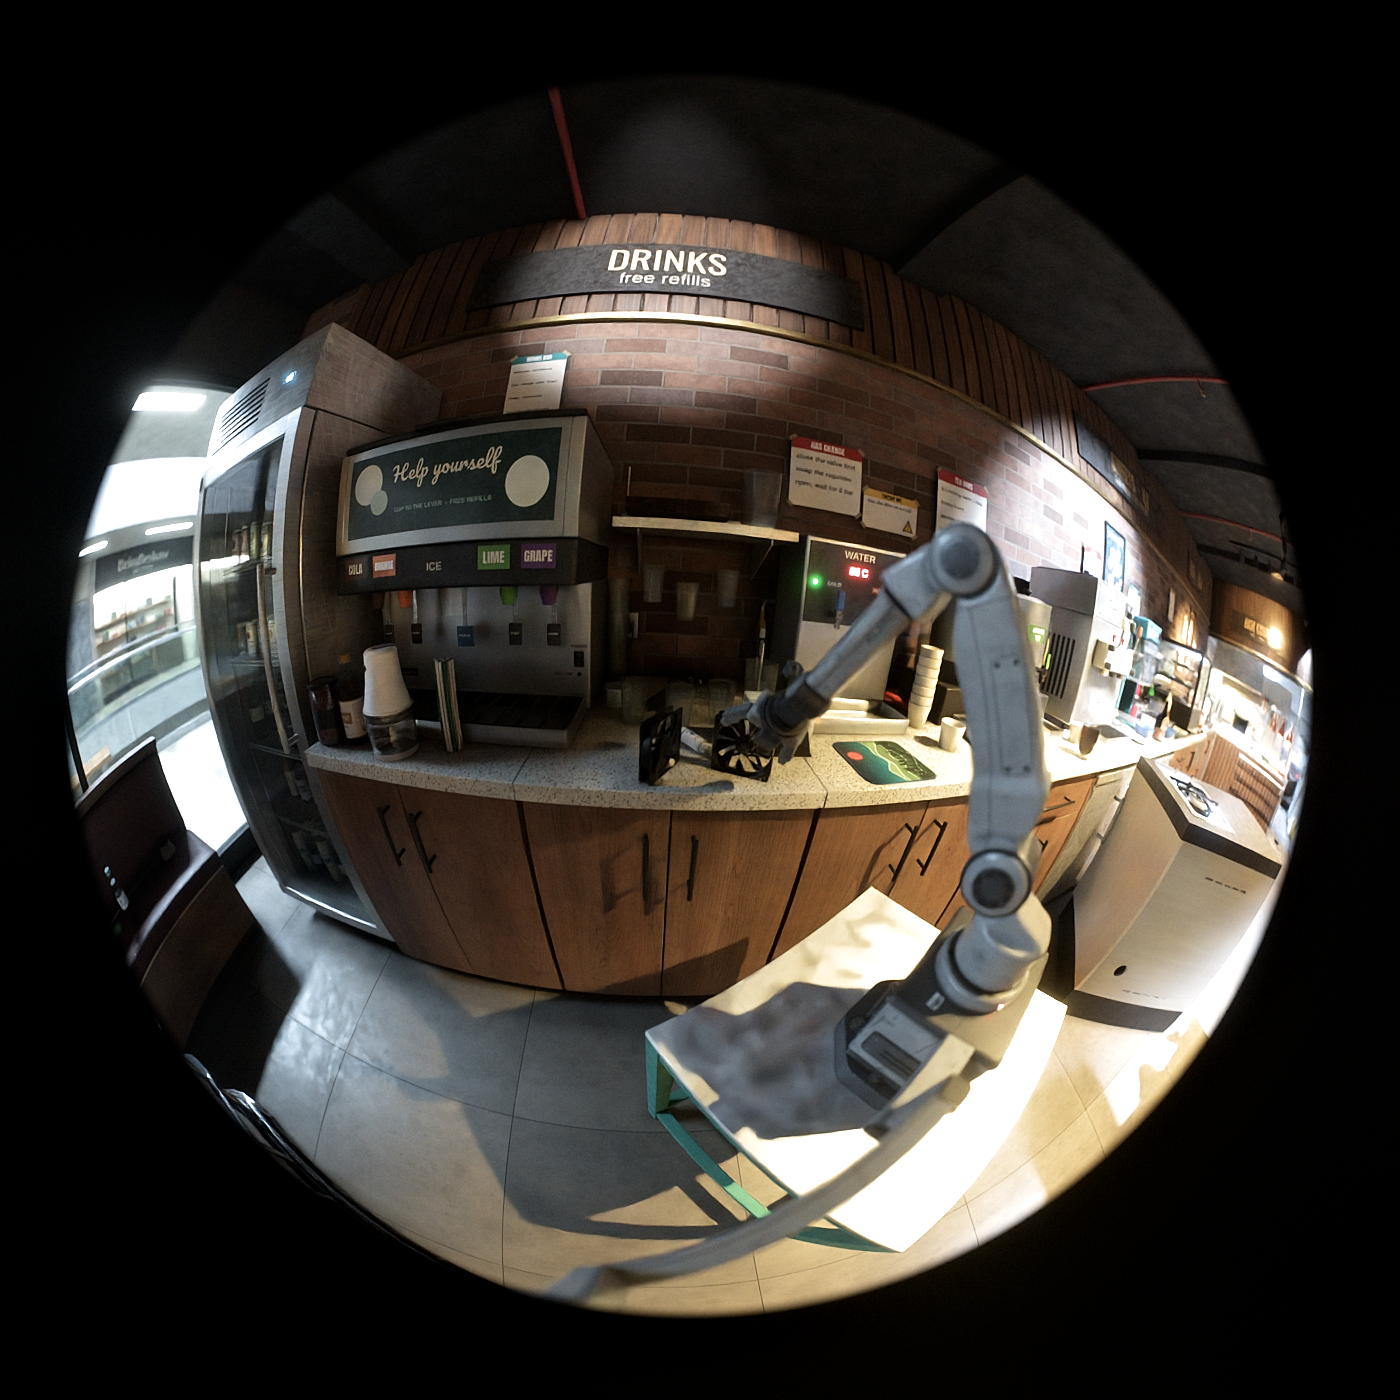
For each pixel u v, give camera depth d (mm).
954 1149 144
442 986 895
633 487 1200
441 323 844
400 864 699
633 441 1146
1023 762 247
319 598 670
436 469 631
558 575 736
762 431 1158
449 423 604
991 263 464
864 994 459
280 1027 378
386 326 778
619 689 1063
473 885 773
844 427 1158
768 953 916
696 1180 410
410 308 769
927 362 1028
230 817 1111
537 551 716
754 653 1417
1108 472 1130
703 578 1319
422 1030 703
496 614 939
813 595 1040
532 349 978
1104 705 1093
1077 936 825
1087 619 984
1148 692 1640
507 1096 590
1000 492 1244
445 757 716
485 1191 241
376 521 647
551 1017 903
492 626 948
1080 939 786
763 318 977
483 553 705
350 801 684
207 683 555
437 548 690
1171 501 1156
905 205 389
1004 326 891
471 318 863
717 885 805
